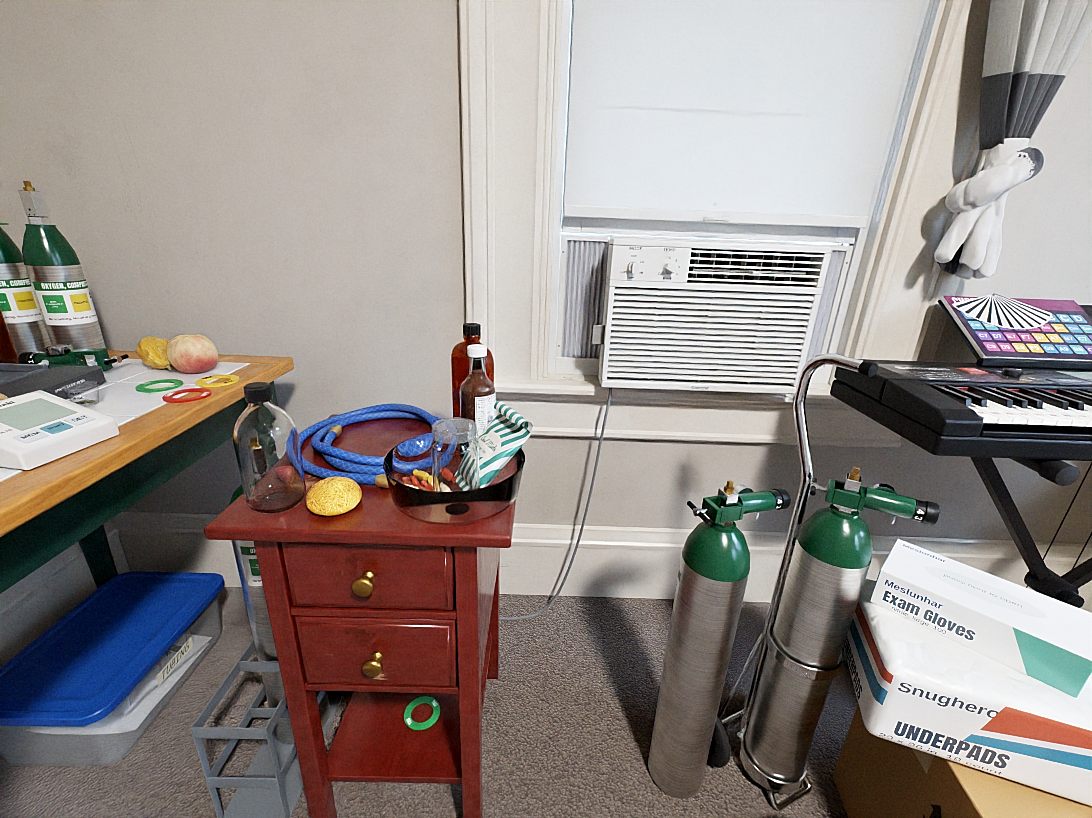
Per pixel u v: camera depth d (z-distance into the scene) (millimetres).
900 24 1017
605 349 1128
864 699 760
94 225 1130
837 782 1009
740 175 1116
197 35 1001
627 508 1403
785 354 1149
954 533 1434
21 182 1098
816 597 819
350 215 1122
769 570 1458
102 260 1158
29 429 632
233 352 1237
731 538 788
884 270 1156
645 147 1095
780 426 1293
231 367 1032
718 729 993
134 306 1196
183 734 1062
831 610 815
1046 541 1443
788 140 1091
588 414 1280
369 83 1030
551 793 978
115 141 1069
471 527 657
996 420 768
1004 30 916
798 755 940
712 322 1121
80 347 1030
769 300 1101
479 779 841
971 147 1060
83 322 1024
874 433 1301
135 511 1404
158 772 990
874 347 1218
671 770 955
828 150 1098
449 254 1152
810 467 853
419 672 750
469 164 1060
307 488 734
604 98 1062
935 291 1164
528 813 944
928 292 1165
